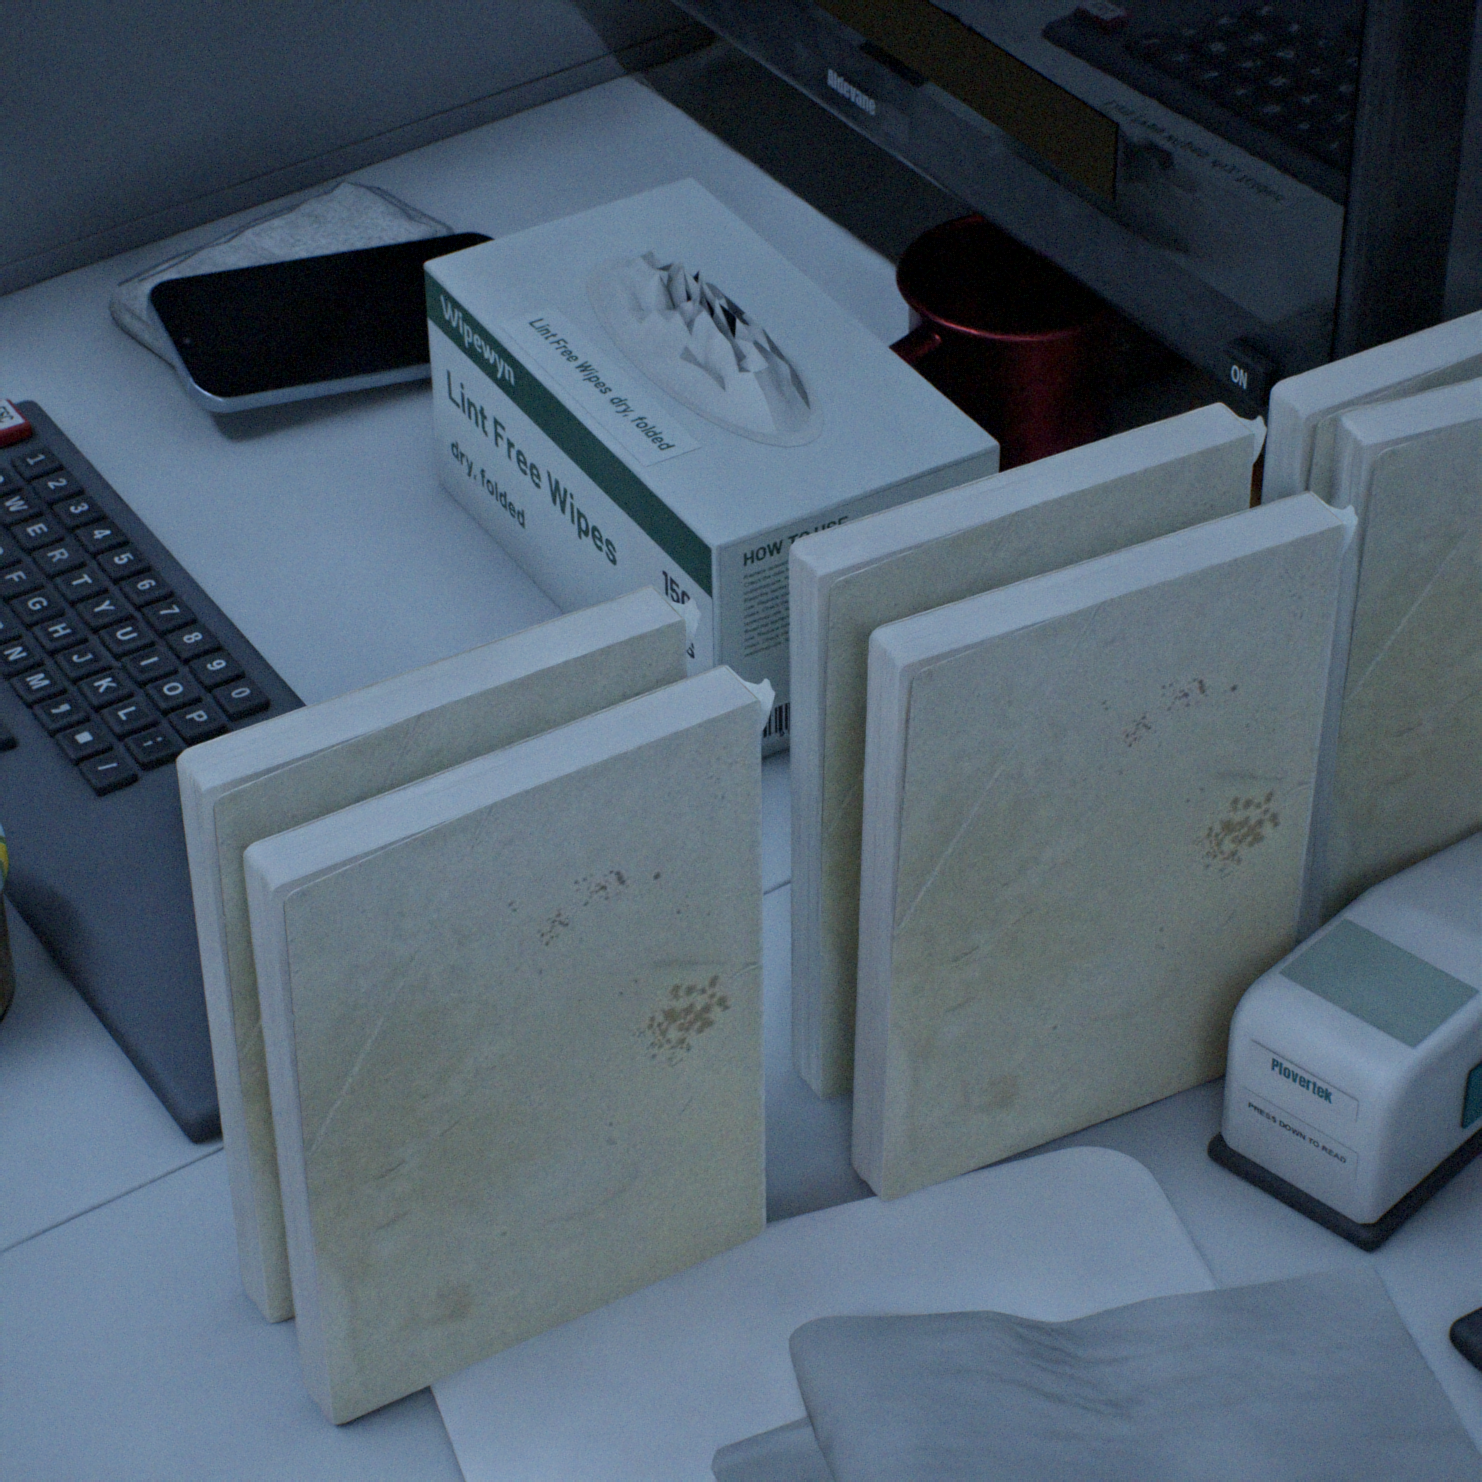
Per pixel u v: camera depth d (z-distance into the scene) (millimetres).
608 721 1130
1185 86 1337
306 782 1126
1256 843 1266
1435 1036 1240
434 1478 1196
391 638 1509
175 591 1509
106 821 1407
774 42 1541
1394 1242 1267
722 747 1139
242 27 1690
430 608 1523
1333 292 1313
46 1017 1351
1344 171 1285
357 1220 1164
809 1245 1265
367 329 1631
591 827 1128
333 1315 1181
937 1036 1244
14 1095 1323
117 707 1447
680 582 1416
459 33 1759
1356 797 1324
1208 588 1190
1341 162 1285
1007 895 1223
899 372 1463
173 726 1442
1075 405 1549
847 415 1442
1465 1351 1225
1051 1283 1251
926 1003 1233
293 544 1555
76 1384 1226
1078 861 1230
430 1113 1156
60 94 1655
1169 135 1355
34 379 1643
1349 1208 1262
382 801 1104
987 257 1591
